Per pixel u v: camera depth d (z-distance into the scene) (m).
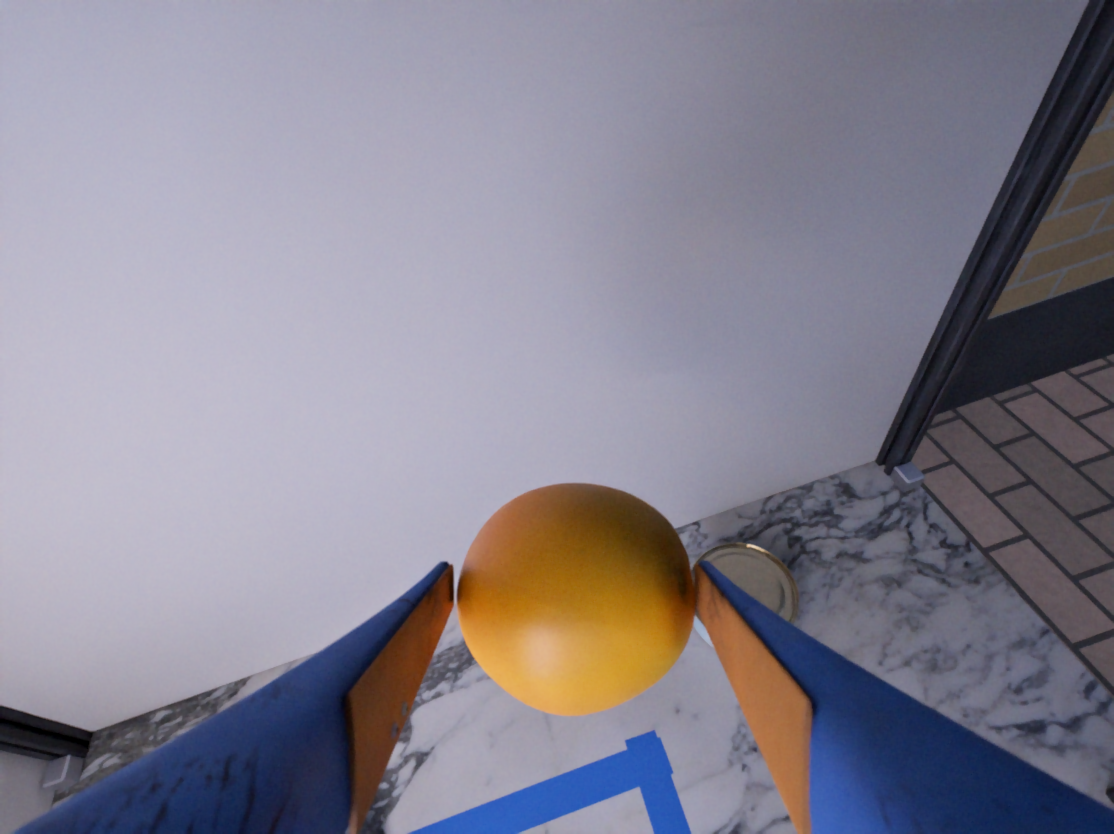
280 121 0.223
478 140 0.248
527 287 0.309
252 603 0.449
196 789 0.067
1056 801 0.063
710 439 0.462
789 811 0.095
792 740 0.093
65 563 0.362
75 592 0.384
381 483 0.390
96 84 0.201
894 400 0.496
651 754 0.439
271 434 0.333
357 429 0.349
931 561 0.497
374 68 0.219
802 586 0.501
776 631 0.111
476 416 0.369
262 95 0.216
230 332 0.281
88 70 0.198
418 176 0.252
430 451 0.381
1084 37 0.287
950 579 0.486
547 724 0.464
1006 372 1.352
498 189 0.266
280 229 0.252
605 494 0.159
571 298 0.322
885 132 0.302
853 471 0.564
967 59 0.286
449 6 0.212
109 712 0.506
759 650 0.109
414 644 0.125
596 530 0.146
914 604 0.477
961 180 0.340
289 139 0.229
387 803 0.447
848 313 0.398
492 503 0.442
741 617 0.122
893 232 0.355
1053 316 1.237
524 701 0.153
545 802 0.430
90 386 0.281
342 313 0.290
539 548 0.145
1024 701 0.424
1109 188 1.003
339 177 0.244
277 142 0.228
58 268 0.240
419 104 0.232
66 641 0.418
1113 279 1.201
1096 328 1.323
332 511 0.397
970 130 0.316
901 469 0.537
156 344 0.275
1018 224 0.351
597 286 0.322
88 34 0.192
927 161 0.323
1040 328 1.256
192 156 0.224
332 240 0.262
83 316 0.256
